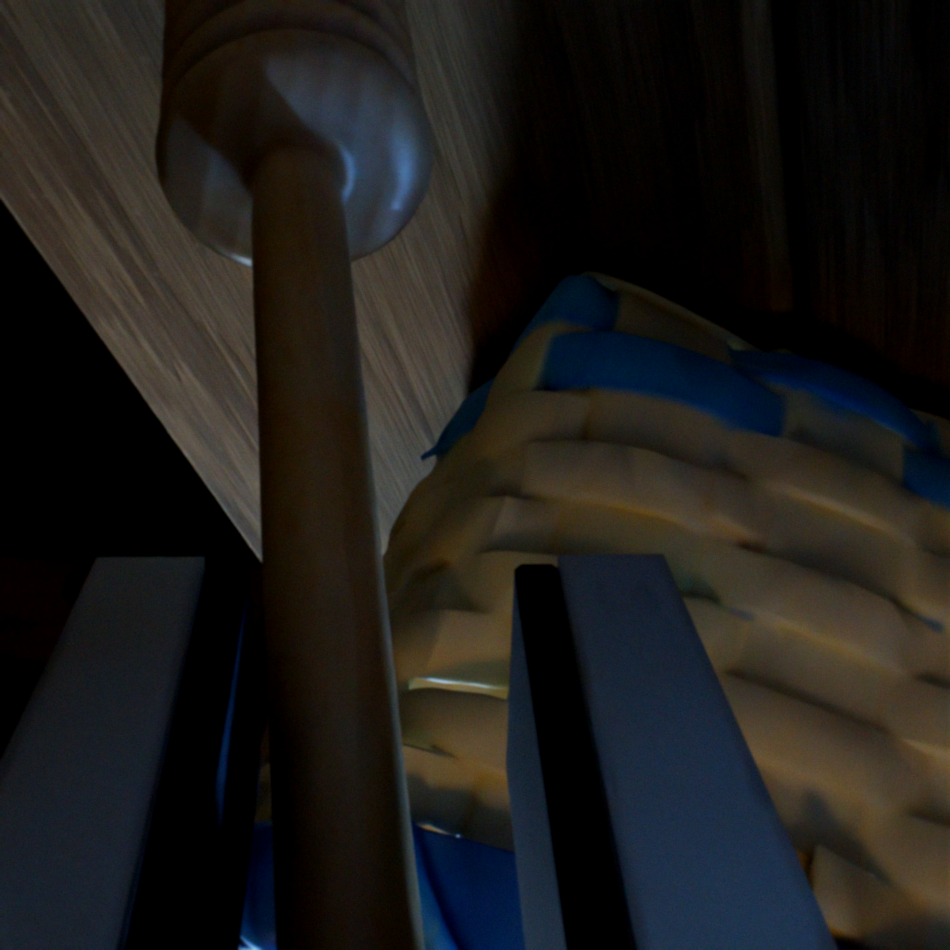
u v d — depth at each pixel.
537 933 0.056
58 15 0.236
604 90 0.216
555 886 0.050
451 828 0.180
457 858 0.172
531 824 0.059
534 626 0.062
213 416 0.339
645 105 0.217
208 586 0.065
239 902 0.062
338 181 0.106
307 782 0.067
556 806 0.052
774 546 0.205
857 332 0.248
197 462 0.363
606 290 0.233
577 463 0.209
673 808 0.051
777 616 0.198
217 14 0.107
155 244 0.285
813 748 0.190
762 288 0.245
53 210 0.285
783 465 0.213
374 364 0.300
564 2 0.204
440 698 0.189
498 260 0.259
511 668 0.069
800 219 0.246
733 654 0.195
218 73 0.102
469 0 0.209
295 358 0.087
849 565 0.208
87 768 0.053
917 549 0.214
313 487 0.080
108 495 2.189
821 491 0.211
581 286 0.230
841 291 0.241
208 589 0.064
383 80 0.104
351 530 0.078
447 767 0.183
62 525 2.183
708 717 0.056
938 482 0.223
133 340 0.319
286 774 0.068
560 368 0.224
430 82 0.225
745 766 0.054
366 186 0.109
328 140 0.106
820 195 0.223
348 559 0.076
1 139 0.269
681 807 0.051
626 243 0.245
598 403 0.217
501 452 0.221
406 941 0.062
